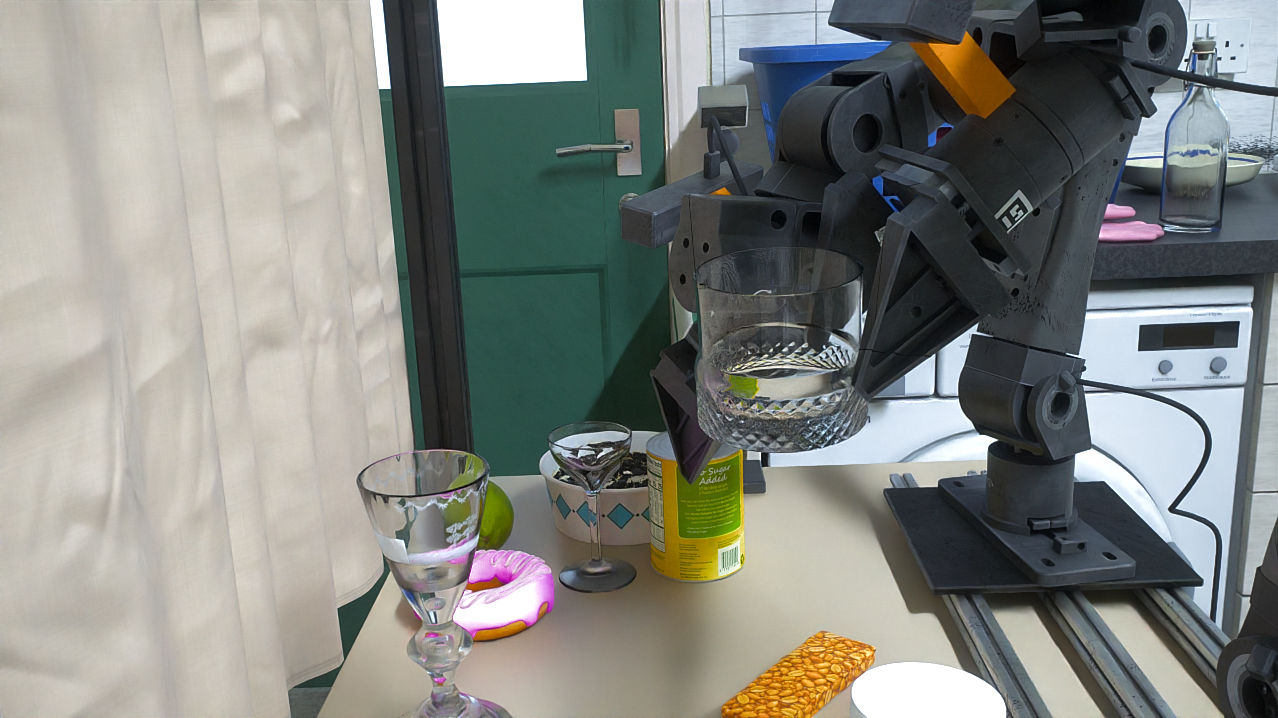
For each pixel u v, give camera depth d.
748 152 1.940
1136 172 1.749
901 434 1.471
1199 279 1.459
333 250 0.862
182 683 0.611
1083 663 0.768
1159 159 1.900
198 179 0.636
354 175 0.936
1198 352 1.435
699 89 1.009
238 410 0.675
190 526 0.606
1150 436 1.470
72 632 0.482
